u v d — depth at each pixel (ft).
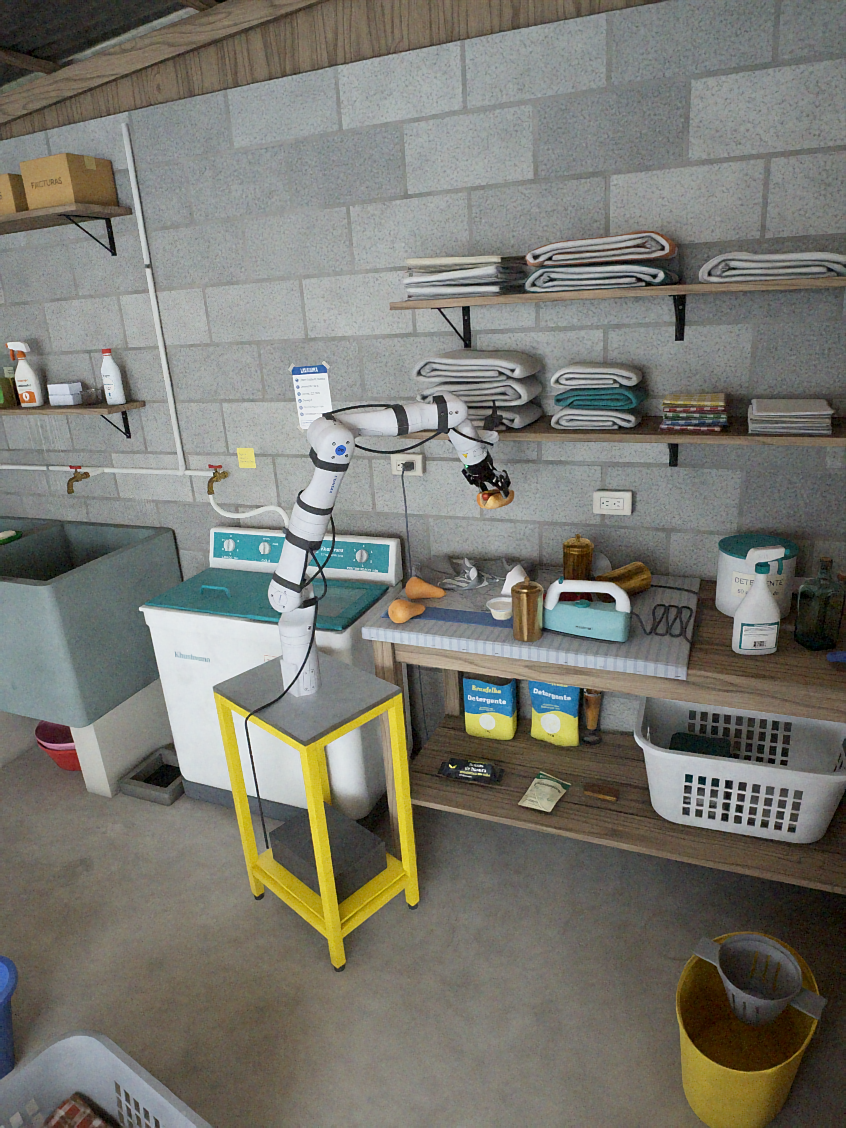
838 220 5.904
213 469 9.242
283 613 6.281
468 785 7.491
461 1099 5.392
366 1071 5.641
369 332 7.812
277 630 7.394
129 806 8.939
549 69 6.323
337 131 7.213
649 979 6.249
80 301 9.146
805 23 5.542
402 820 6.780
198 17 7.458
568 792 7.283
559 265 6.096
